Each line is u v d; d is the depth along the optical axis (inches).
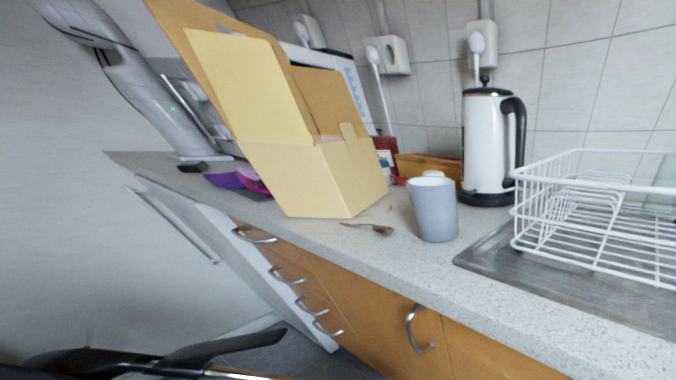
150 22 34.91
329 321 35.91
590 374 8.03
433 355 20.12
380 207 21.04
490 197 21.42
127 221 37.48
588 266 11.30
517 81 23.59
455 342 16.14
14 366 13.94
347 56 29.74
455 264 12.76
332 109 20.32
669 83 18.72
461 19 23.50
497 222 18.52
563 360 8.39
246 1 36.88
